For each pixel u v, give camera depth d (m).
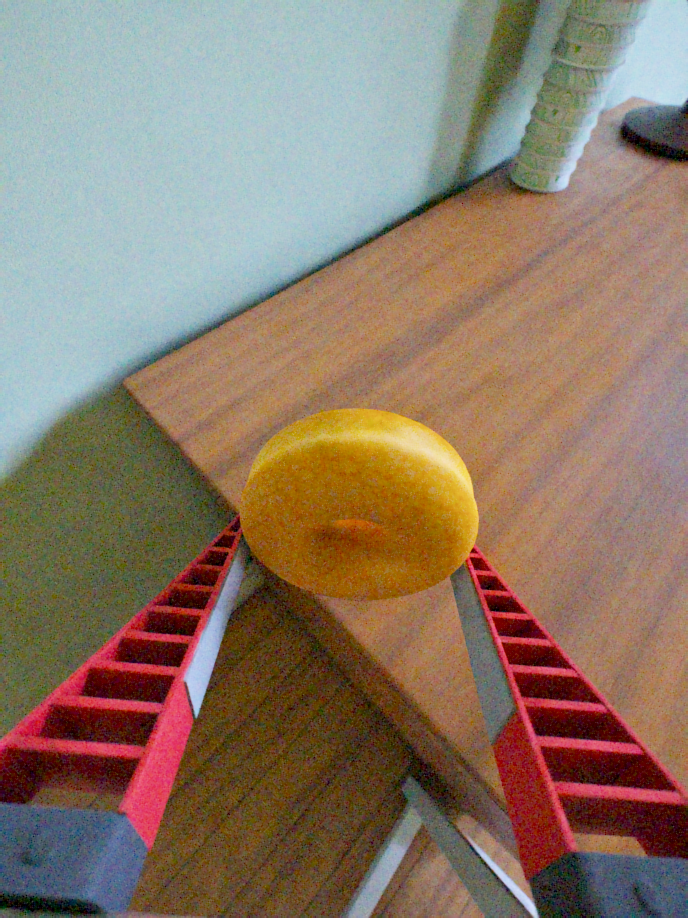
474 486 0.280
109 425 0.372
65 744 0.087
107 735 0.103
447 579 0.245
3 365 0.275
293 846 0.764
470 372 0.337
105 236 0.269
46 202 0.235
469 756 0.199
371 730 0.863
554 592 0.243
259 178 0.321
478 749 0.201
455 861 0.462
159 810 0.095
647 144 0.574
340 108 0.333
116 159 0.246
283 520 0.128
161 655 0.116
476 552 0.158
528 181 0.500
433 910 0.724
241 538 0.154
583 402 0.323
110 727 0.100
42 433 0.328
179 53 0.235
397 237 0.442
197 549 0.665
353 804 0.798
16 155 0.214
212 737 0.850
